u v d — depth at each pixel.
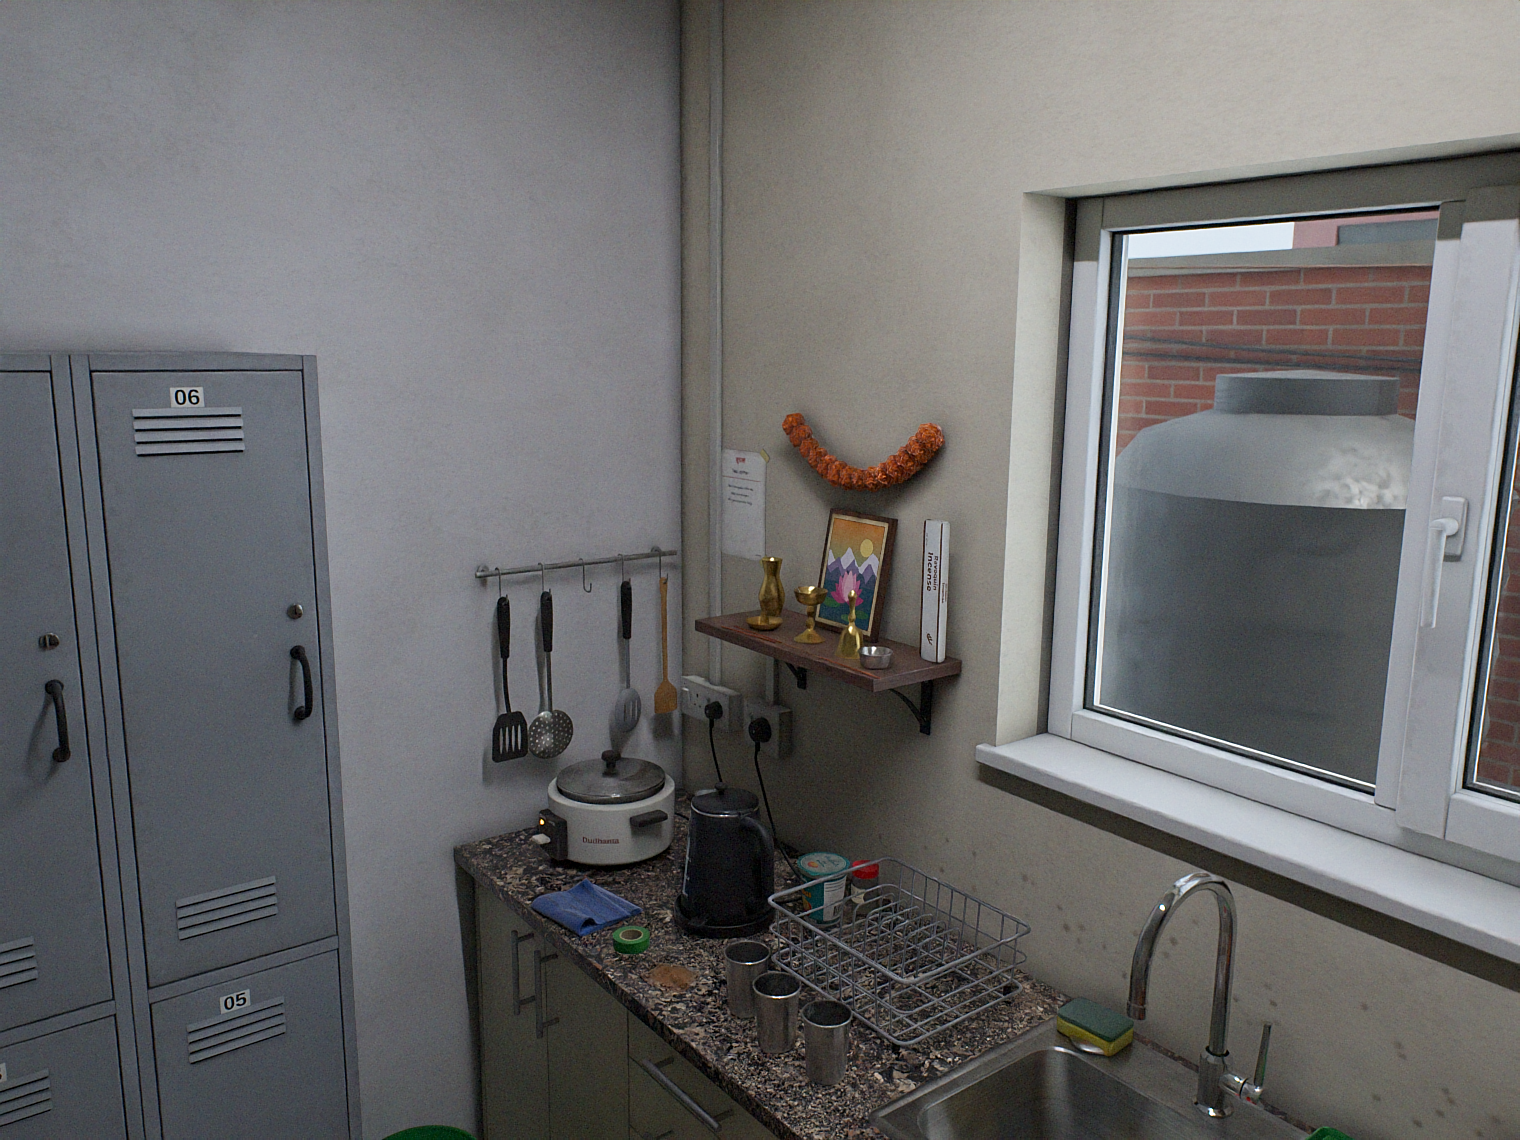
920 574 2.027
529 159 2.261
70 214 1.821
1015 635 1.917
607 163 2.363
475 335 2.249
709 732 2.509
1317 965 1.525
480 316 2.249
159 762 1.597
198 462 1.570
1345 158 1.427
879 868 2.194
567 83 2.285
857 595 1.975
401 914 2.337
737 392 2.389
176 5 1.865
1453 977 1.391
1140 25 1.585
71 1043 1.583
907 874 2.134
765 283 2.281
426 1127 2.330
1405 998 1.439
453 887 2.398
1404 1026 1.443
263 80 1.958
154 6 1.847
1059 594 1.952
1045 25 1.706
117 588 1.534
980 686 1.944
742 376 2.371
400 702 2.269
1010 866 1.933
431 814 2.344
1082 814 1.803
